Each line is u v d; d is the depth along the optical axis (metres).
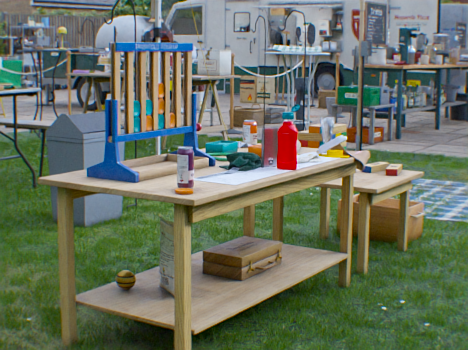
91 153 4.580
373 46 9.849
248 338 2.895
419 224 4.432
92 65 13.023
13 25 18.044
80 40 19.962
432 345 2.823
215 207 2.538
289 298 3.327
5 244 4.199
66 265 2.734
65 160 4.612
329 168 3.117
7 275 3.587
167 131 2.902
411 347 2.758
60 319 3.053
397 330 2.935
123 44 2.653
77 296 2.839
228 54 8.122
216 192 2.482
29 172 6.486
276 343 2.848
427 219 4.948
